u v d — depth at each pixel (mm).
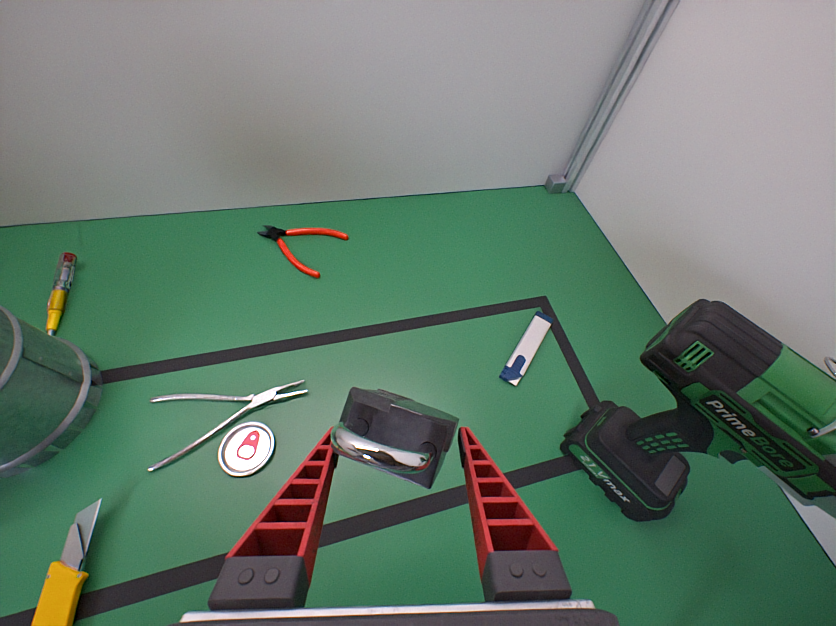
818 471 210
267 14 394
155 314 471
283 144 521
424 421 141
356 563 347
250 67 432
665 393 485
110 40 381
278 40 416
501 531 130
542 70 521
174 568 330
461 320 516
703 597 361
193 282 505
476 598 341
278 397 417
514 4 442
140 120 451
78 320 455
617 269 607
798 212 374
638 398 477
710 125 445
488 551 118
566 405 461
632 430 353
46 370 339
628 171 578
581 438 391
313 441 404
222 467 374
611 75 546
